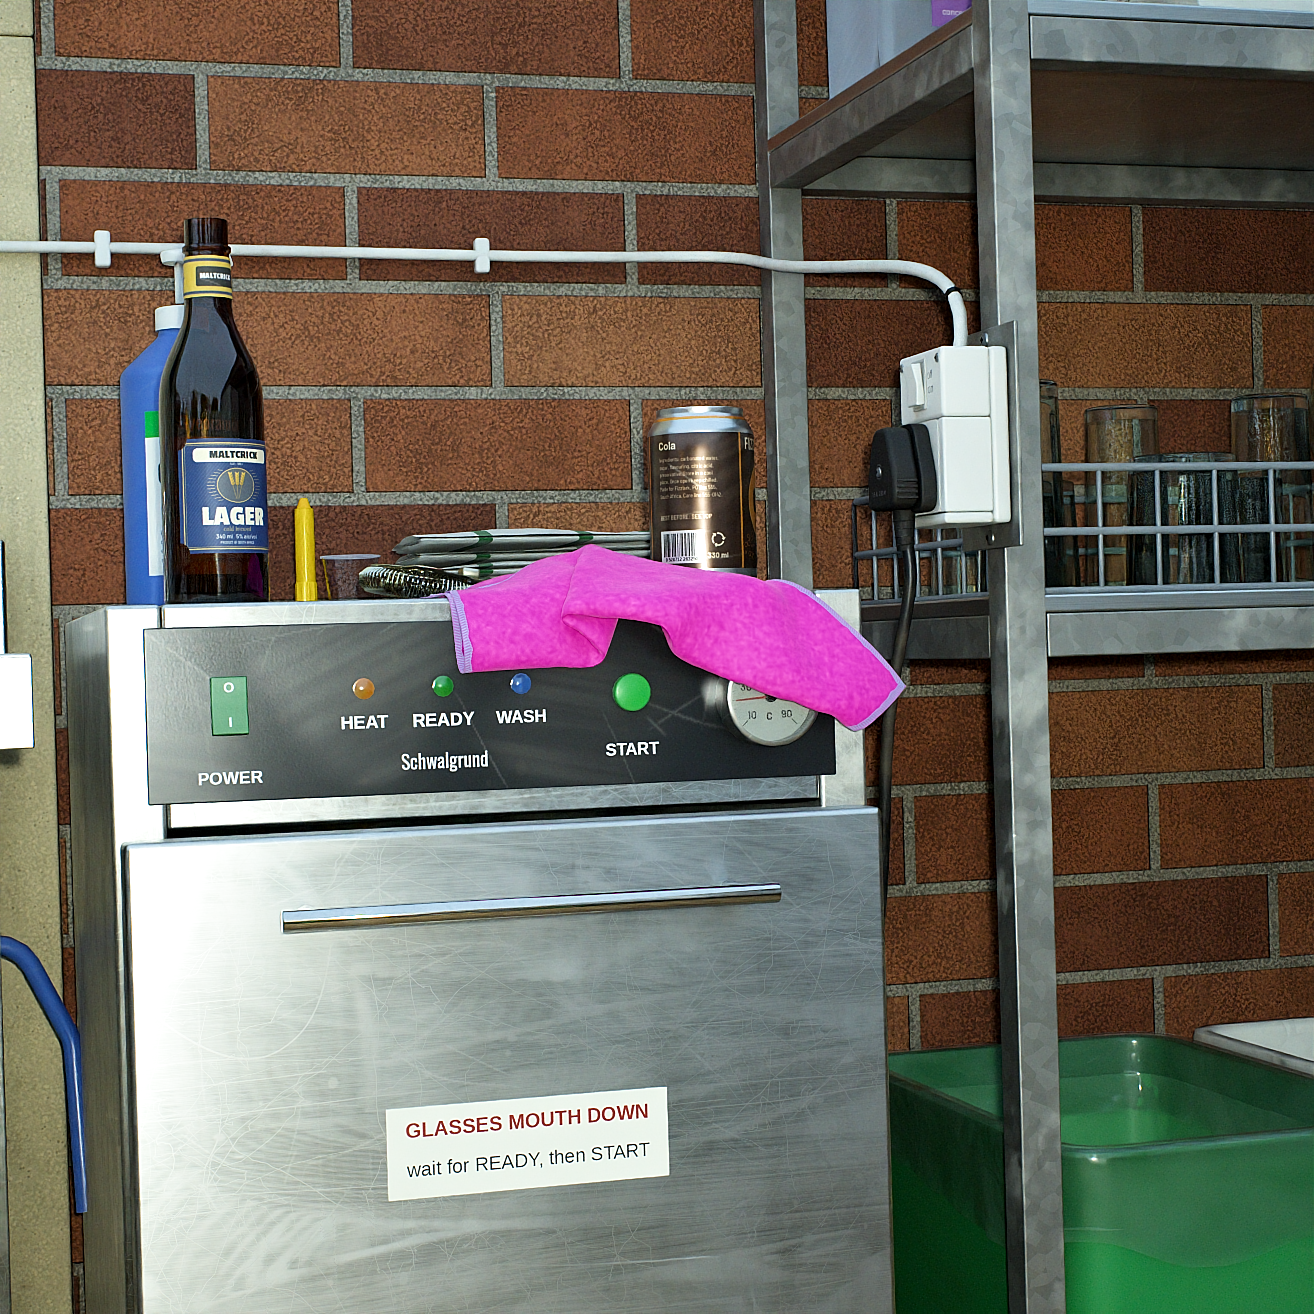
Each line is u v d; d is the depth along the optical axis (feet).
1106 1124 6.537
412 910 4.208
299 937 4.288
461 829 4.375
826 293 6.714
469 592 4.500
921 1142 5.901
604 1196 4.443
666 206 6.585
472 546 5.629
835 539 6.719
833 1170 4.569
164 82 6.209
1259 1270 5.235
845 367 6.729
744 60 6.649
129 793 4.315
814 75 6.706
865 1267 4.586
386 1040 4.331
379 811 4.441
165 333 5.654
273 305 6.285
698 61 6.612
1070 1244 5.165
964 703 6.826
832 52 6.300
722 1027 4.508
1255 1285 5.234
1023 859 5.017
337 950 4.307
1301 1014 7.123
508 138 6.462
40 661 6.117
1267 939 7.092
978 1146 5.562
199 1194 4.237
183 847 4.233
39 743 6.116
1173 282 7.014
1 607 5.977
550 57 6.495
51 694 6.126
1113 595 5.077
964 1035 6.822
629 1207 4.457
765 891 4.389
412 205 6.388
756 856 4.528
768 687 4.527
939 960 6.801
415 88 6.392
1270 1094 5.986
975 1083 6.440
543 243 6.488
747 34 6.652
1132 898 6.970
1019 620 5.016
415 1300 4.344
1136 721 6.976
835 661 4.601
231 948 4.255
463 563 5.703
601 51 6.535
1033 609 5.025
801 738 4.667
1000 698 5.049
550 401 6.492
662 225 6.581
